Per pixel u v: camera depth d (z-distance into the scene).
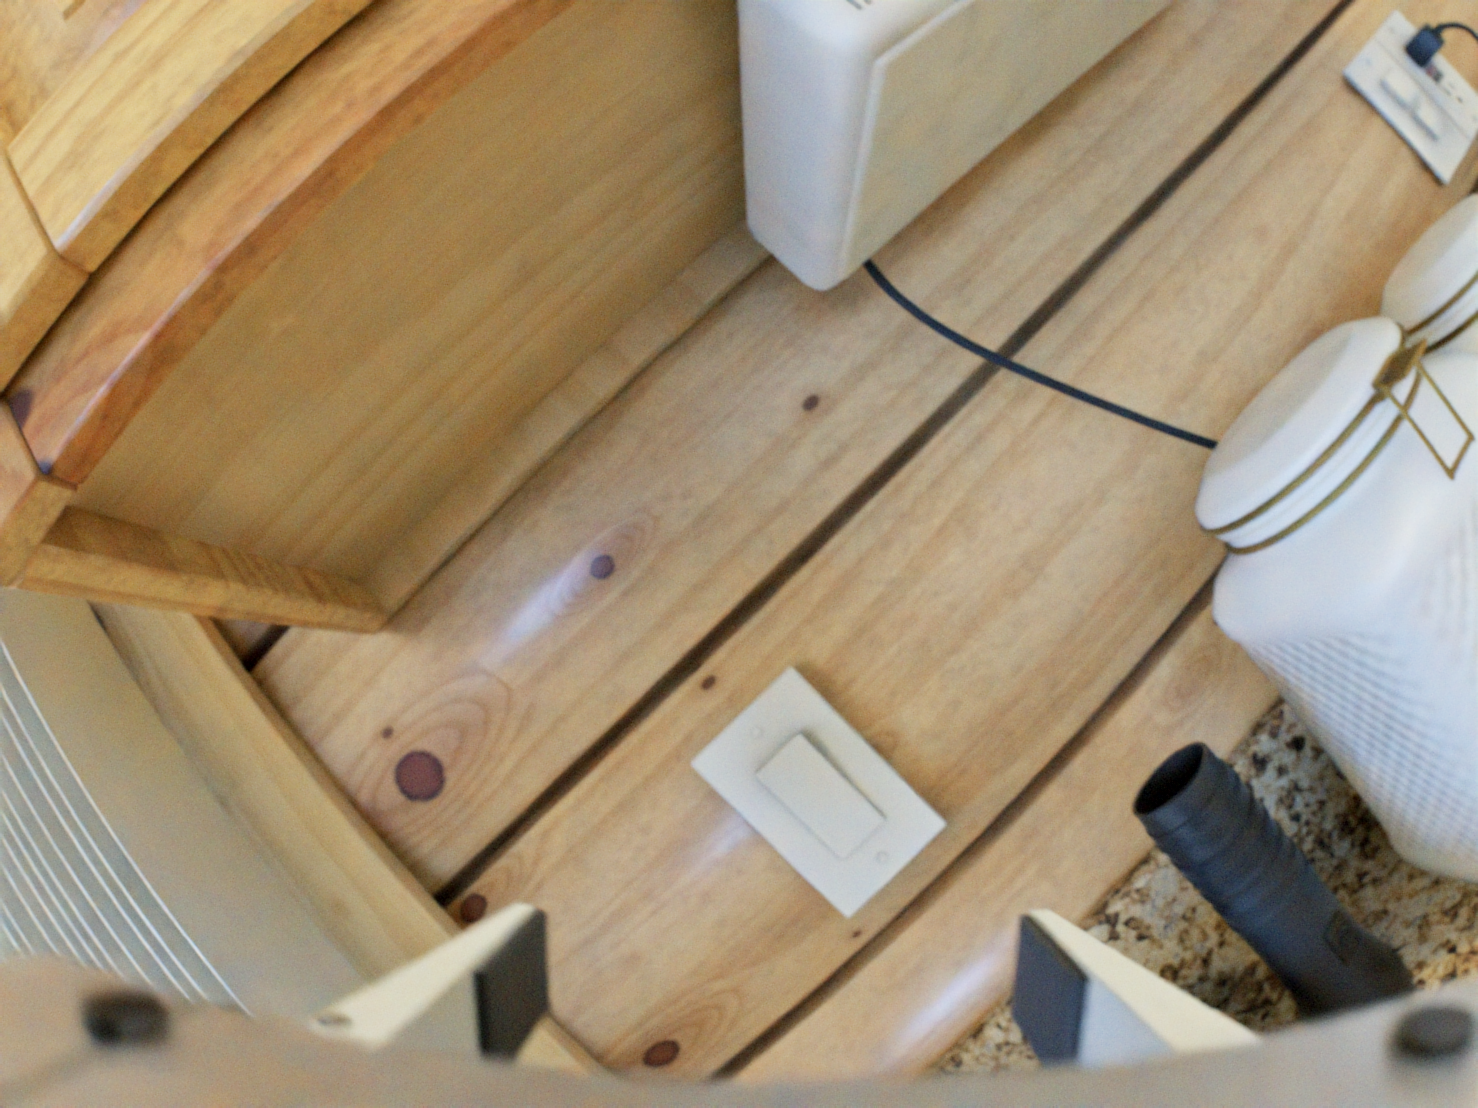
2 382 0.180
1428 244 0.360
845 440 0.498
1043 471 0.485
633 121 0.326
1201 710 0.470
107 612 0.463
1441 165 0.495
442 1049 0.093
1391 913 0.352
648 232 0.415
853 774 0.457
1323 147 0.509
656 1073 0.457
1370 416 0.281
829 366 0.495
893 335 0.499
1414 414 0.281
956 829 0.474
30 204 0.172
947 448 0.501
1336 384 0.292
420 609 0.485
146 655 0.459
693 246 0.467
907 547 0.487
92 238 0.177
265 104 0.194
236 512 0.318
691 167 0.392
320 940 0.404
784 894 0.461
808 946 0.465
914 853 0.451
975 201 0.504
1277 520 0.315
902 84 0.282
